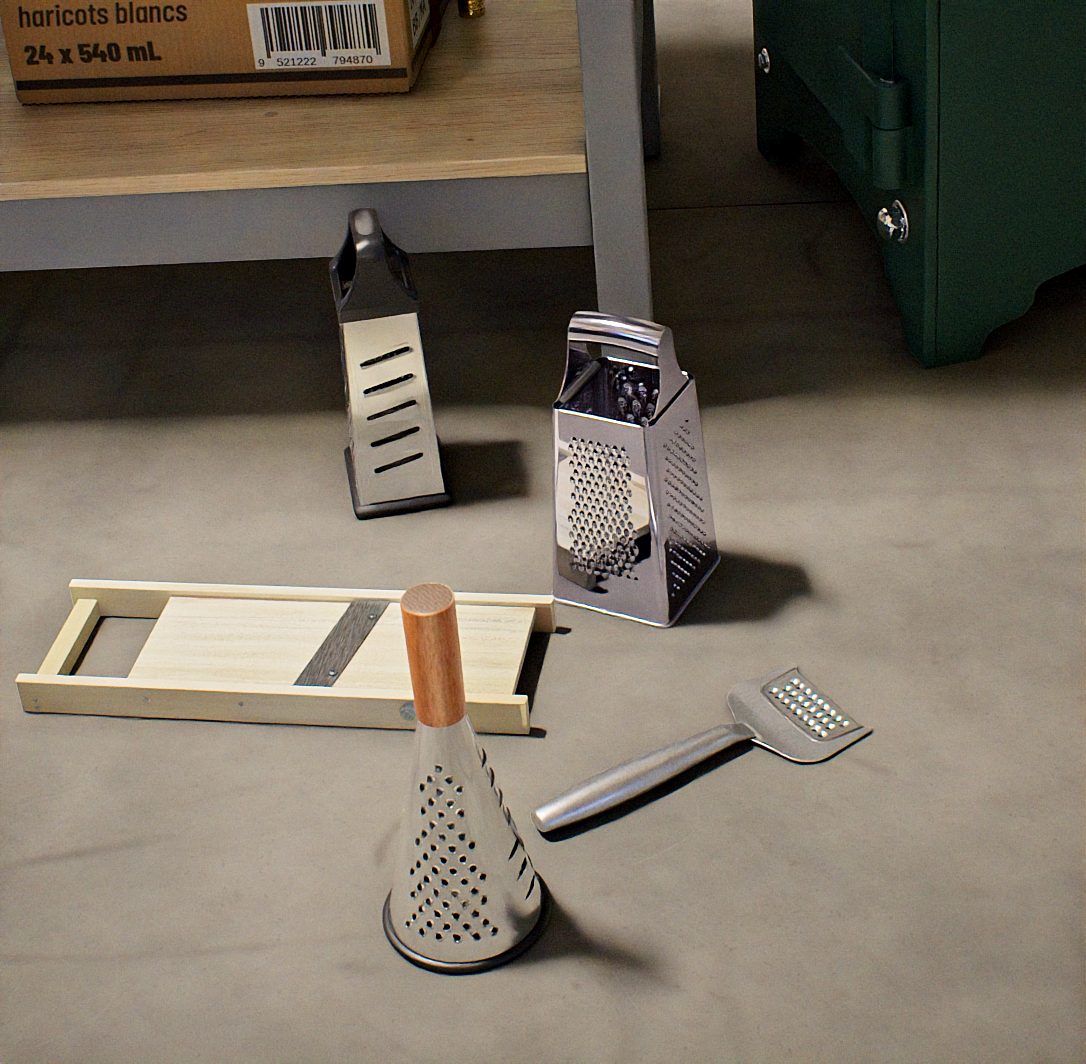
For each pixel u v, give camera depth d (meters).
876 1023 1.237
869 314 1.972
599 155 1.730
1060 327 1.926
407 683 1.510
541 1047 1.240
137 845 1.416
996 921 1.300
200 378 1.958
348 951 1.319
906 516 1.685
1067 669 1.505
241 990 1.296
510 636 1.549
